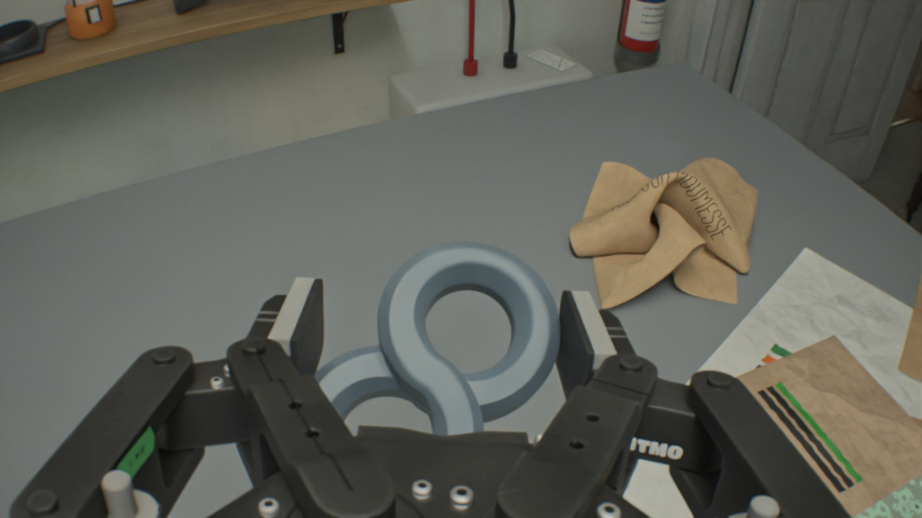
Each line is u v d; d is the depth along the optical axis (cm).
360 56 150.8
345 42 147.1
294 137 156.0
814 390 58.4
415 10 149.5
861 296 68.0
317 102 153.1
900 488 50.5
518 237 73.8
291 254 71.0
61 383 57.3
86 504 9.9
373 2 119.7
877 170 254.9
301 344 16.0
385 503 9.6
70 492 10.0
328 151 85.4
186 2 112.7
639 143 88.6
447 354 61.6
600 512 10.6
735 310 66.4
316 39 143.6
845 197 81.5
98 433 11.5
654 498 51.0
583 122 92.0
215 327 63.1
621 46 172.0
